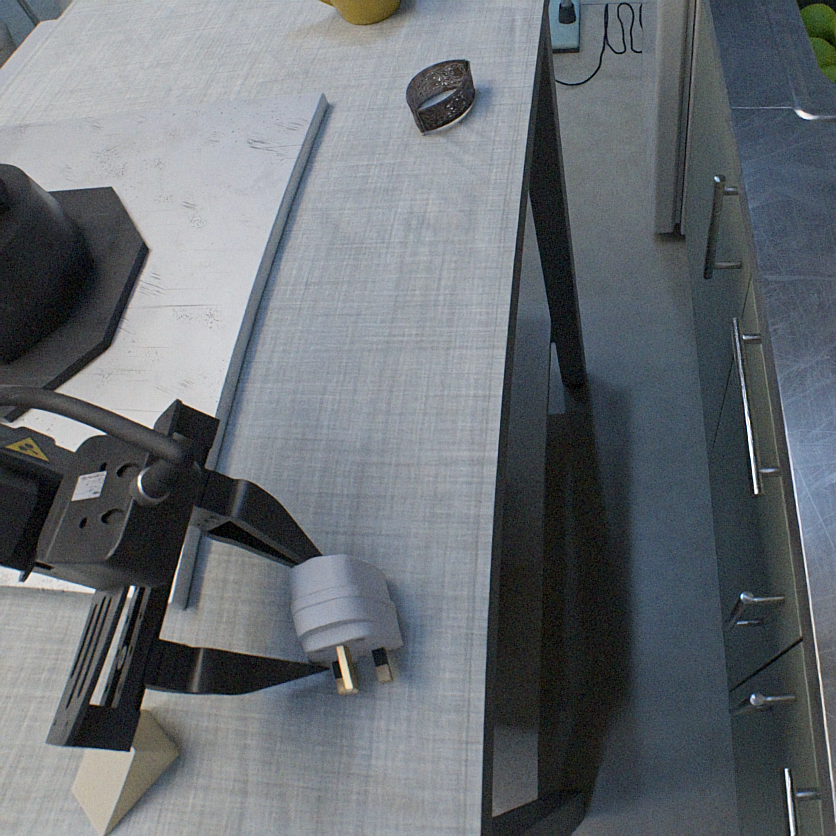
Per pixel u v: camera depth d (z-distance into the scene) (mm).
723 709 1109
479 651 347
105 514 198
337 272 485
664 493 1333
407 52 627
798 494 465
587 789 1031
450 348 451
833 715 384
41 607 343
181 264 470
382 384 436
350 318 463
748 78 705
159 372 420
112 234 476
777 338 534
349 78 607
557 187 985
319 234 505
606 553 1266
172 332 438
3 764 298
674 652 1165
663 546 1275
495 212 516
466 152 551
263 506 313
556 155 936
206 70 624
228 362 426
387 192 528
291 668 299
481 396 433
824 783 374
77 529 195
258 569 366
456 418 424
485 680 340
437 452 411
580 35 2129
